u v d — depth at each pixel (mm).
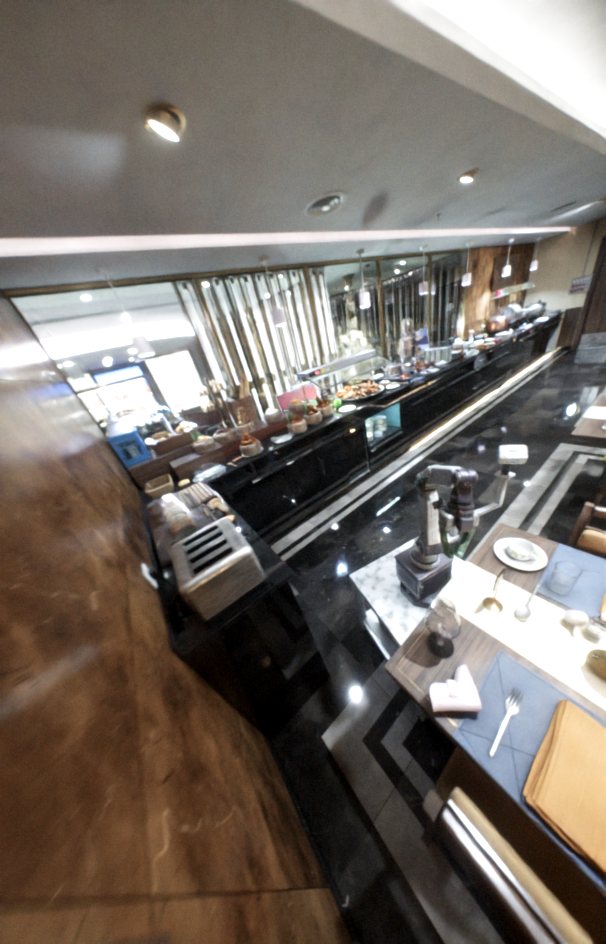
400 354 3529
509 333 4704
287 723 1334
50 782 265
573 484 2344
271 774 996
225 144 970
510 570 1004
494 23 1051
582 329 5882
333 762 1177
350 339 4347
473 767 778
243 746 882
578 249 5365
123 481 1687
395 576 1316
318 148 1118
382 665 1461
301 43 701
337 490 2937
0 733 250
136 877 291
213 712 805
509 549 1032
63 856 240
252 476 2198
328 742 1238
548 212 3402
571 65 1374
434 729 1196
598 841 485
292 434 2340
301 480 2554
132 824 324
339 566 2134
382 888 892
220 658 907
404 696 1323
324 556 2265
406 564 1113
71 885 233
